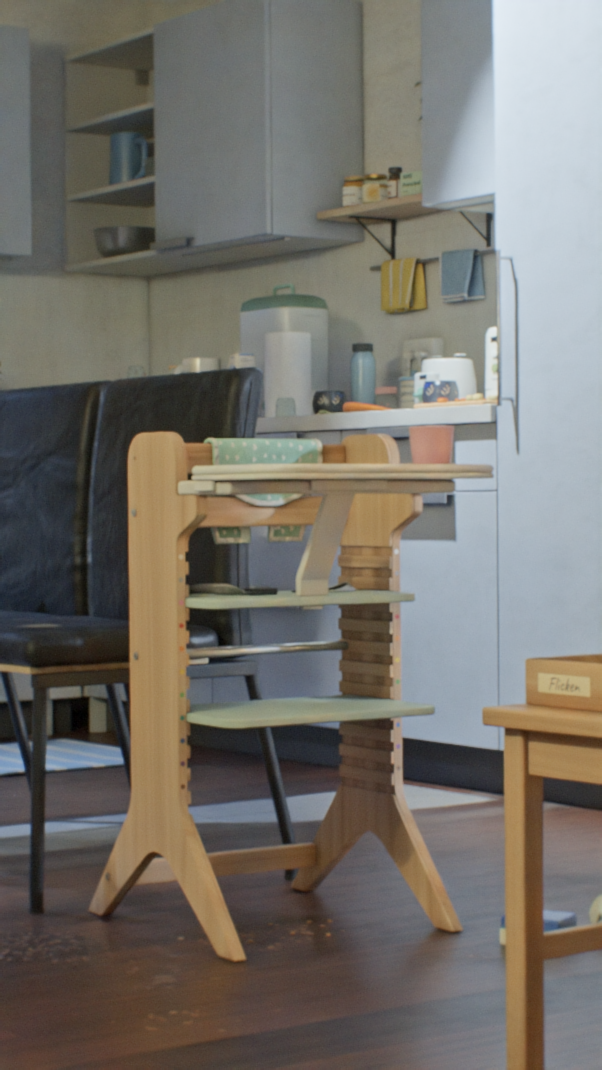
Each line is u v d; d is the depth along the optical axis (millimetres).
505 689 5126
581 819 4797
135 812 3610
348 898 3875
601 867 4175
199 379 4071
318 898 3878
